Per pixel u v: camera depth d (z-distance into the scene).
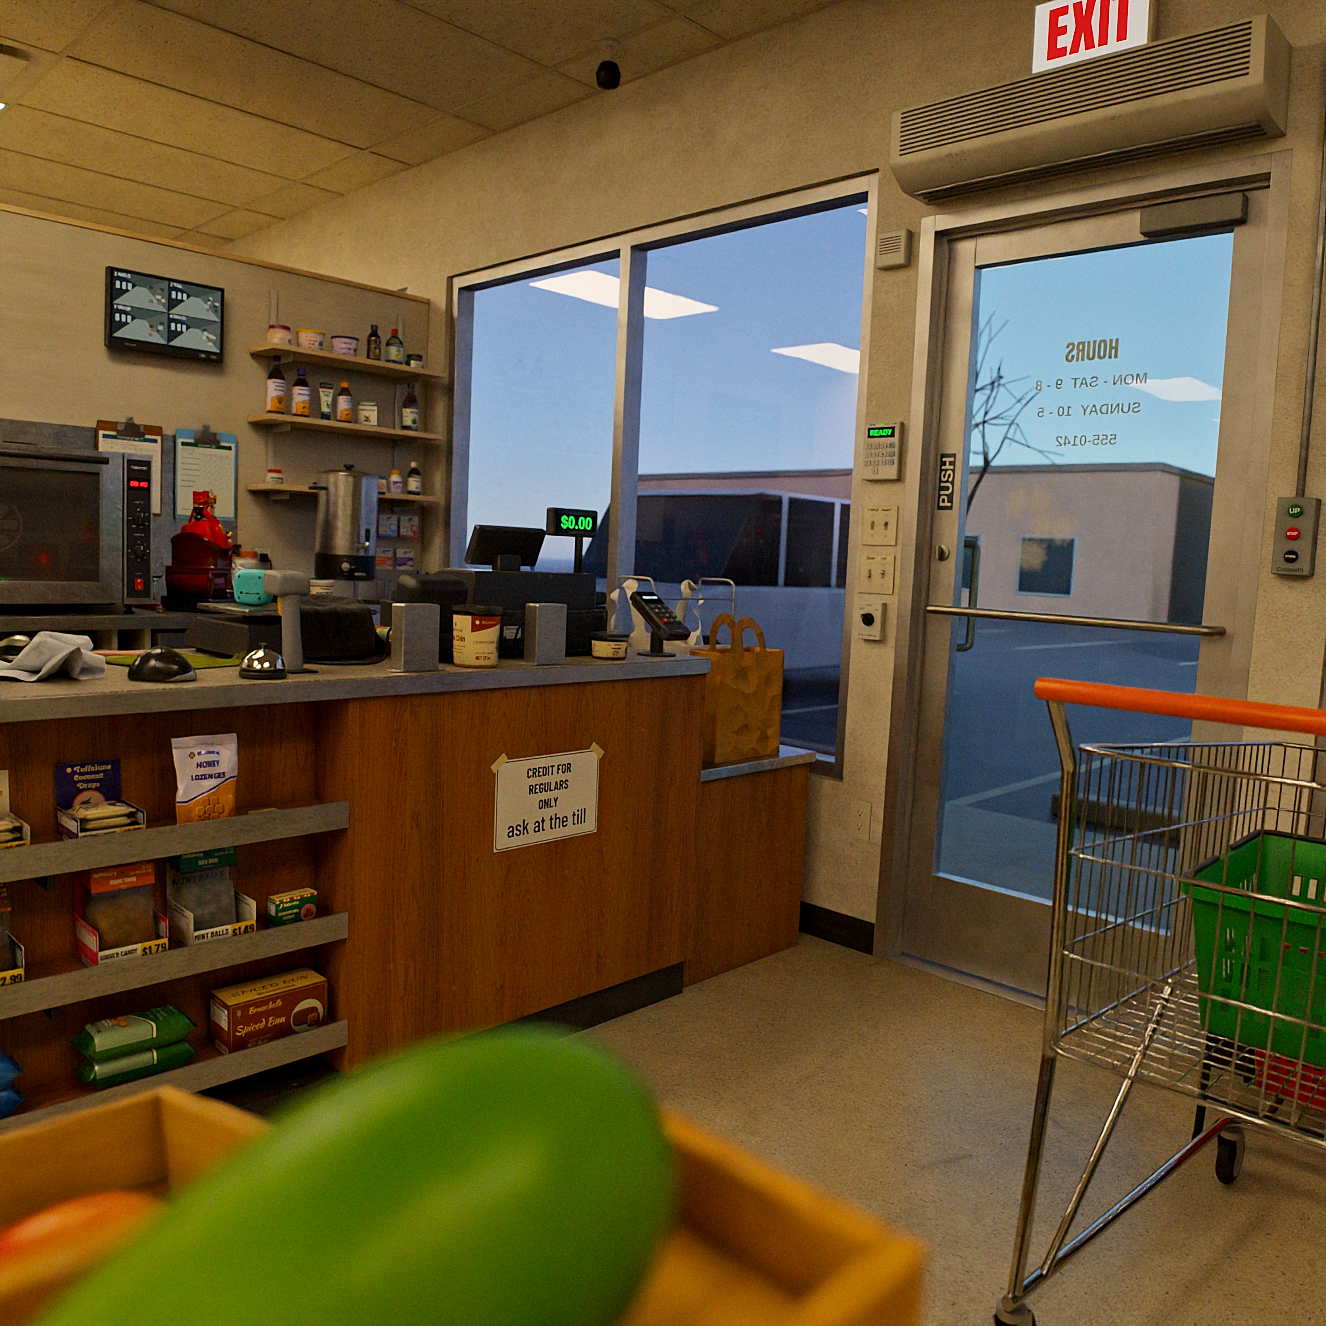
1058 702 1.370
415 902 2.174
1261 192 2.410
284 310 4.145
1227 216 2.424
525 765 2.343
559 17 3.275
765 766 2.995
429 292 4.609
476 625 2.236
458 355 4.547
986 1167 2.051
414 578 2.301
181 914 1.882
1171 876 1.356
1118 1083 2.415
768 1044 2.556
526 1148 0.255
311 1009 2.048
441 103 3.970
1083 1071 2.470
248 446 4.103
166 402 3.861
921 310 2.968
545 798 2.394
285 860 2.096
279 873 2.090
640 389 3.895
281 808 2.038
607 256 3.933
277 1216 0.232
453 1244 0.235
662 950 2.737
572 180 3.943
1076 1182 2.006
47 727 1.756
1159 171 2.503
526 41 3.444
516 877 2.360
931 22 2.897
